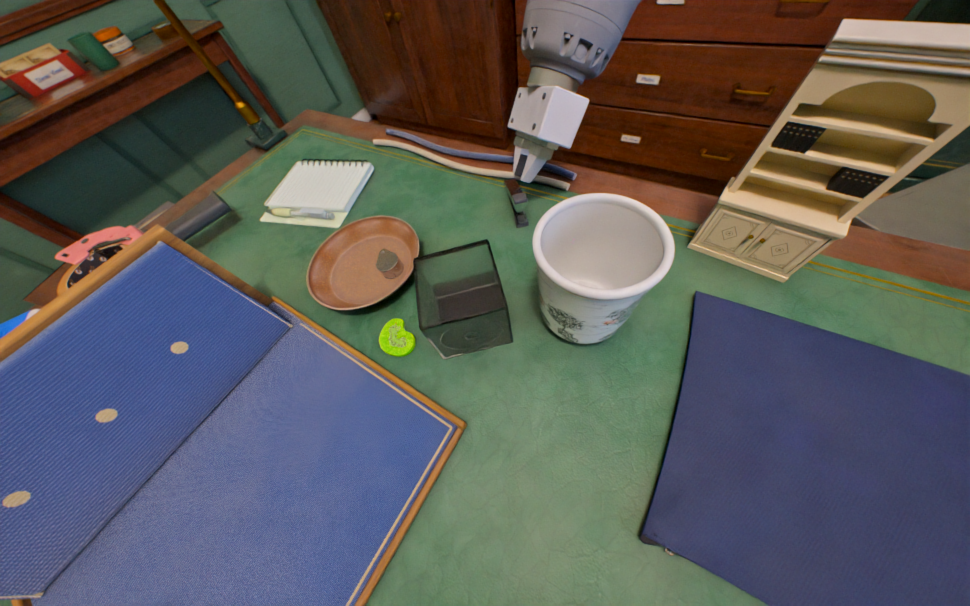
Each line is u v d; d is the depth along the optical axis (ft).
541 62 0.997
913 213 1.394
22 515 0.752
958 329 0.811
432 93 5.407
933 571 0.560
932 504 0.604
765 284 0.963
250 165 1.918
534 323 1.021
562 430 0.836
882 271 0.925
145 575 0.790
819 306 0.901
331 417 0.935
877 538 0.595
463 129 5.678
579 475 0.775
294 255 1.398
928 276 0.898
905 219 1.385
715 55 3.117
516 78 4.953
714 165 3.922
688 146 3.908
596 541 0.703
